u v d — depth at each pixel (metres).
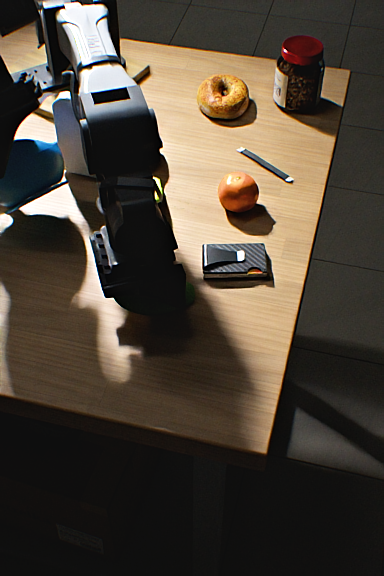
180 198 1.163
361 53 2.992
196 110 1.309
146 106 0.819
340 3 3.246
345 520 1.737
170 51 1.430
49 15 0.948
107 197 0.842
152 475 1.559
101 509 1.287
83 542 1.422
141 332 0.995
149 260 0.921
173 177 1.195
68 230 1.119
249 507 1.759
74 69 0.939
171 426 0.902
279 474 1.813
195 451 0.910
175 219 1.133
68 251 1.091
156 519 1.502
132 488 1.417
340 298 2.170
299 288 1.042
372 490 1.785
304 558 1.680
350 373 2.002
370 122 2.703
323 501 1.767
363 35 3.078
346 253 2.285
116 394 0.932
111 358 0.968
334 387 1.973
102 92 0.839
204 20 3.163
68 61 1.005
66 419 0.934
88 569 1.438
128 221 0.806
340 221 2.375
